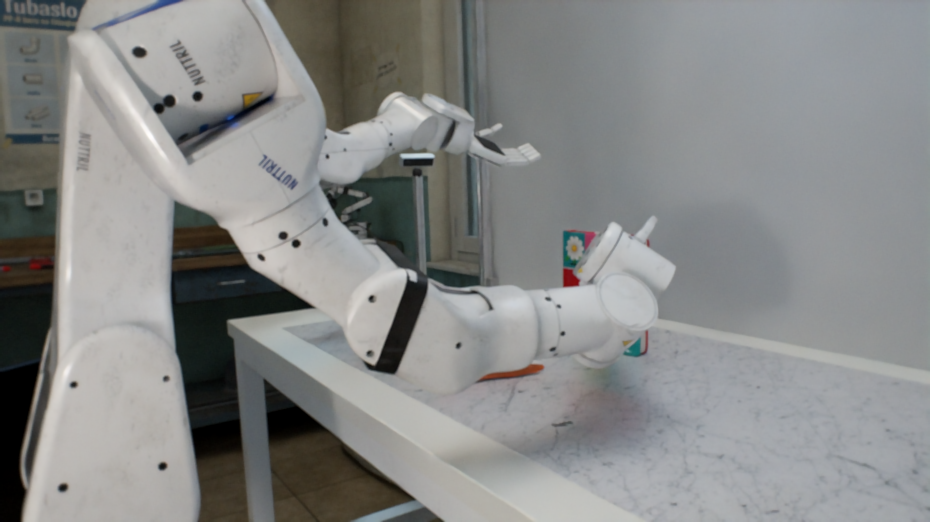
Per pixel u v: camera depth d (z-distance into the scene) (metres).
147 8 0.486
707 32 1.237
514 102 1.746
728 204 1.234
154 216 0.668
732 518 0.571
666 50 1.320
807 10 1.073
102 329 0.607
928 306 0.960
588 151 1.532
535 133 1.686
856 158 1.030
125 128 0.485
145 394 0.626
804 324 1.128
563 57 1.574
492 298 0.666
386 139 1.197
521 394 0.928
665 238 1.367
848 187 1.045
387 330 0.575
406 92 2.833
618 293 0.734
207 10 0.489
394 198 3.010
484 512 0.656
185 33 0.478
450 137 1.421
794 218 1.127
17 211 2.627
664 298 1.383
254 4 0.502
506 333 0.655
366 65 3.129
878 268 1.017
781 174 1.139
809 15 1.071
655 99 1.355
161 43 0.470
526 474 0.678
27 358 2.683
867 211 1.023
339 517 2.189
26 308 2.669
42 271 2.198
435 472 0.735
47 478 0.582
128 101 0.455
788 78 1.112
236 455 2.723
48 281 2.187
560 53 1.581
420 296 0.578
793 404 0.846
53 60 2.656
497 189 1.845
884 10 0.973
